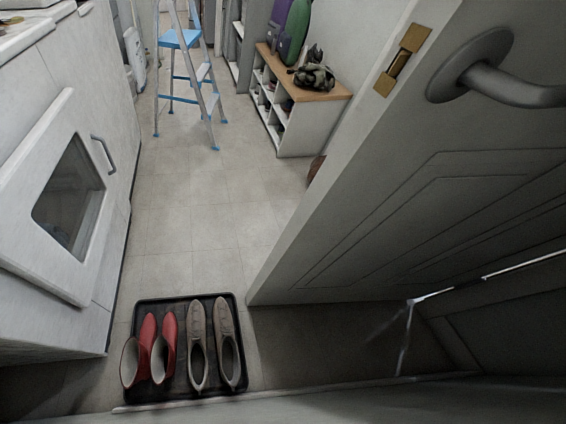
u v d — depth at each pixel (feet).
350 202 1.181
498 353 2.259
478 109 0.767
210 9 9.516
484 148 0.910
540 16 0.563
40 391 2.549
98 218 2.367
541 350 1.974
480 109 0.767
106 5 3.357
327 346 2.777
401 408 1.327
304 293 2.621
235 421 1.413
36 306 1.493
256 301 2.852
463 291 2.501
